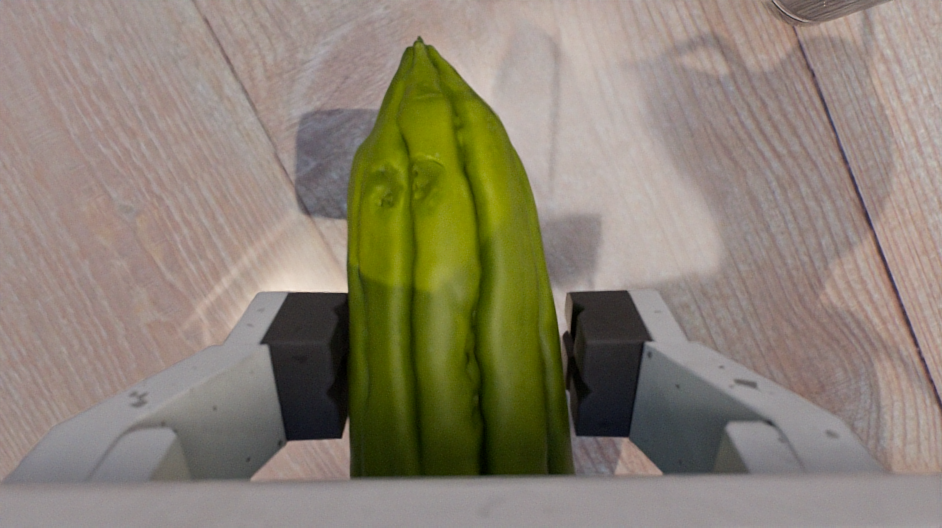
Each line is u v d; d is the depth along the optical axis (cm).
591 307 8.7
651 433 8.1
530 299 8.0
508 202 8.0
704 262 21.1
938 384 22.2
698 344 7.8
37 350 20.3
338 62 19.4
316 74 19.4
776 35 20.0
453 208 7.6
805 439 6.0
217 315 20.4
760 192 20.8
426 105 8.0
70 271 19.9
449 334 7.4
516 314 7.8
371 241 7.9
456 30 19.4
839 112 20.5
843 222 21.1
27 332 20.2
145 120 19.3
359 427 7.9
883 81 20.4
